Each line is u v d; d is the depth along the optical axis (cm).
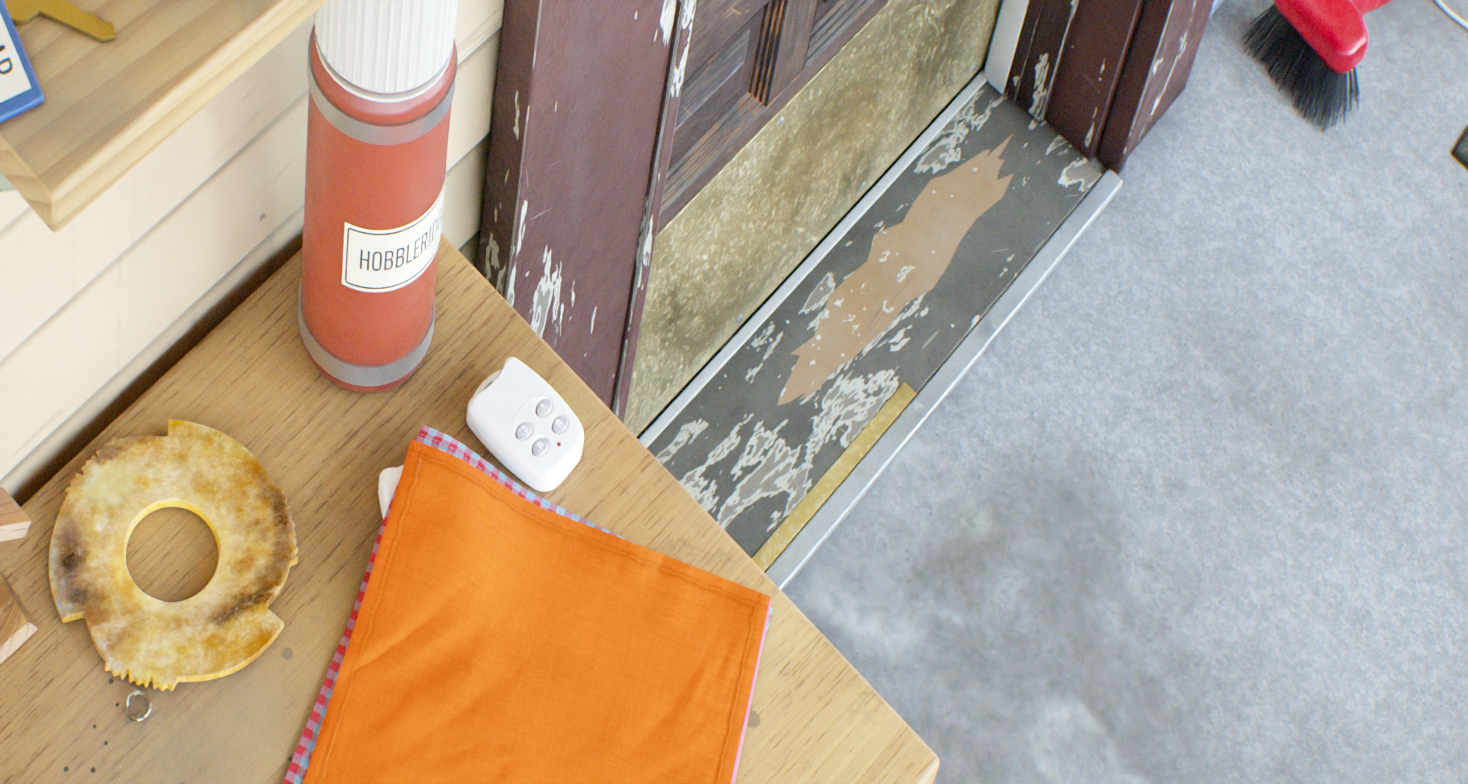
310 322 126.0
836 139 237.9
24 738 115.9
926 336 245.6
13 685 117.3
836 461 236.9
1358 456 244.2
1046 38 254.8
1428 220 261.4
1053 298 250.5
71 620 119.2
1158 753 224.7
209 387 126.9
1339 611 234.4
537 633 121.0
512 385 126.8
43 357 119.3
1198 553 236.3
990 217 254.3
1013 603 231.5
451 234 147.5
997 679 227.2
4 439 119.6
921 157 257.5
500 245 148.4
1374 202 261.9
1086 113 256.9
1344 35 261.7
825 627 228.3
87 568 120.2
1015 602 231.6
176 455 123.9
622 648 121.0
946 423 241.3
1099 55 251.8
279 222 129.9
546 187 147.0
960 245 252.0
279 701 118.2
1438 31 276.6
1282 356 249.7
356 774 116.2
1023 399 243.7
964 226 253.3
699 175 214.9
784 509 233.7
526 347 129.9
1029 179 257.4
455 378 128.5
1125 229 256.1
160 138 91.0
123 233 118.6
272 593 120.5
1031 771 222.6
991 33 260.5
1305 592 235.2
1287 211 259.8
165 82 90.5
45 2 91.6
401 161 116.1
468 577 121.0
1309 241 258.0
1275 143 264.7
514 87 139.9
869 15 228.6
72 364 121.3
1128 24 246.8
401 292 122.5
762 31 213.1
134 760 115.9
